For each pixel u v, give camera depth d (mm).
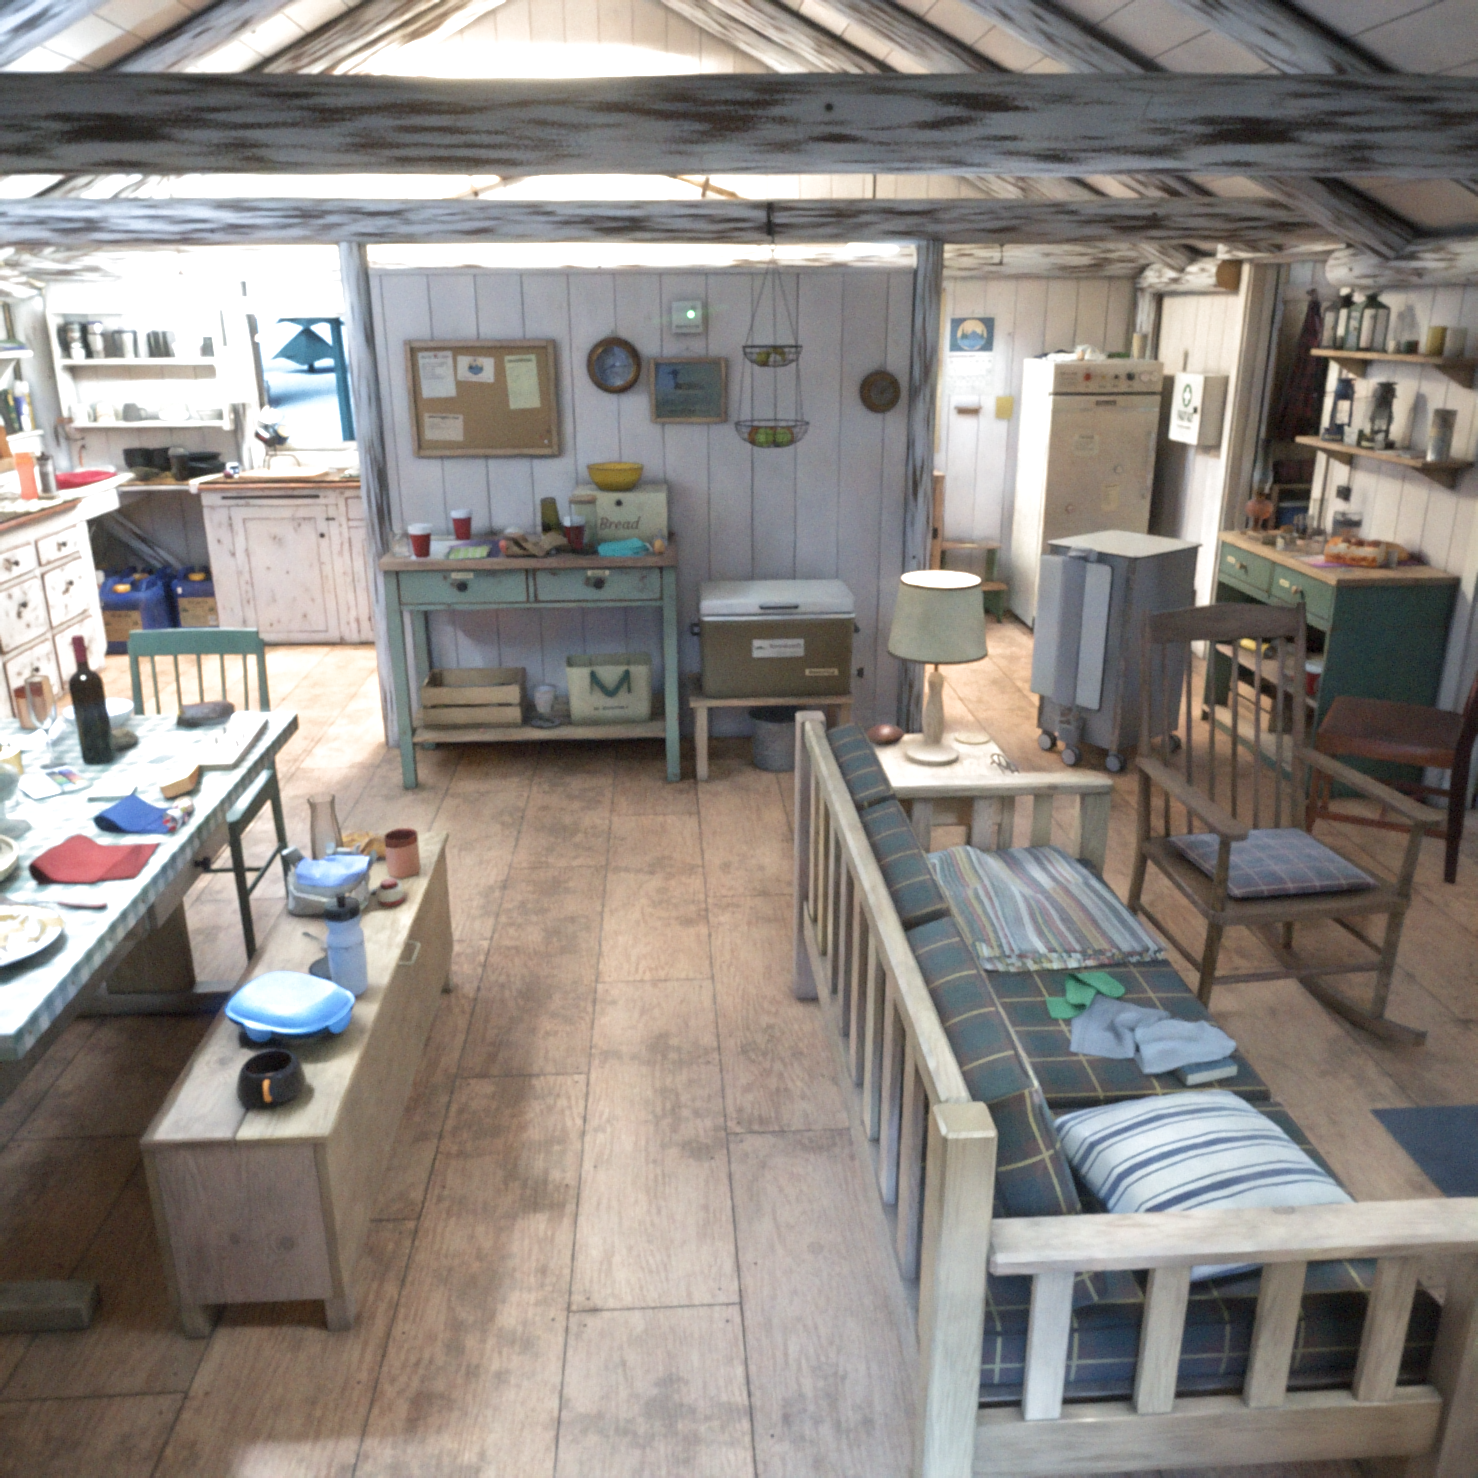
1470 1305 1735
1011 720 5719
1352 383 5050
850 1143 2835
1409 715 4202
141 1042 3241
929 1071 1727
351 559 6922
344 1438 2102
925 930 2115
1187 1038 2413
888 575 5324
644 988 3485
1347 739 4121
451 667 5340
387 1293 2410
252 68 5981
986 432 7431
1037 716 5320
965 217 4837
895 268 4927
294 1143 2154
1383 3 3245
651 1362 2250
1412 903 3956
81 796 2821
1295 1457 1816
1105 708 5043
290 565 6919
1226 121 2269
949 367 7294
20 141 2170
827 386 5060
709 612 4813
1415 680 4662
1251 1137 1997
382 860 3212
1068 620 4953
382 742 5471
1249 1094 2328
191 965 3371
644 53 6684
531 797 4849
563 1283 2433
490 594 4717
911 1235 1997
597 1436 2103
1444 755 3994
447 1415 2145
